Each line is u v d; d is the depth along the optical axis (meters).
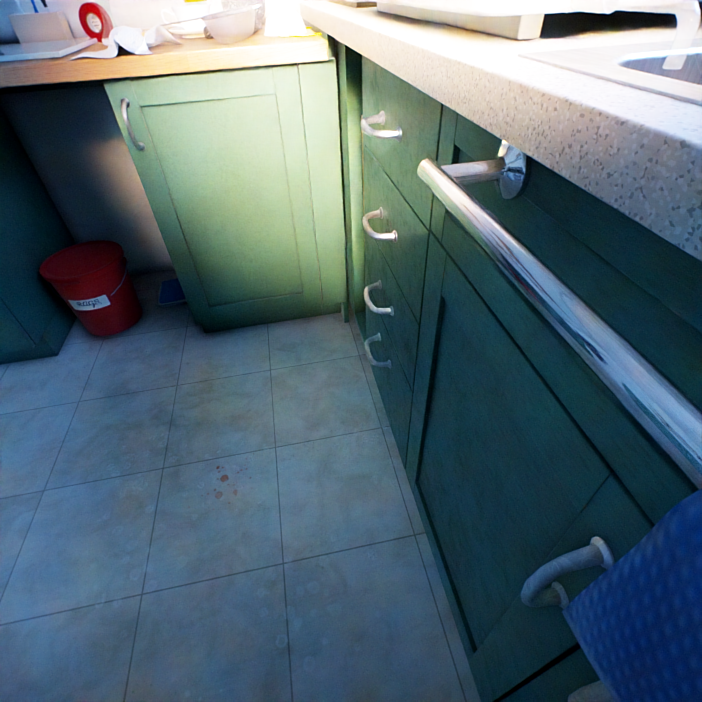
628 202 0.192
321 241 1.270
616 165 0.195
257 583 0.870
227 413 1.217
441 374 0.600
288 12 1.028
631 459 0.249
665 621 0.137
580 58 0.297
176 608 0.842
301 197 1.164
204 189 1.107
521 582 0.445
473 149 0.382
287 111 1.013
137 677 0.760
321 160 1.109
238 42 0.964
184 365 1.380
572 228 0.268
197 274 1.268
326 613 0.823
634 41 0.360
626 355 0.152
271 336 1.472
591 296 0.271
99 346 1.474
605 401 0.263
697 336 0.203
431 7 0.462
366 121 0.639
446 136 0.436
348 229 1.214
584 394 0.282
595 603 0.170
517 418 0.396
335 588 0.856
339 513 0.975
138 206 1.646
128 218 1.670
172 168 1.057
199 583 0.875
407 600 0.834
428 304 0.583
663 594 0.135
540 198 0.296
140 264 1.811
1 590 0.882
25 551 0.942
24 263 1.345
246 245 1.238
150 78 0.918
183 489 1.040
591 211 0.249
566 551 0.335
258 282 1.331
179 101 0.957
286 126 1.035
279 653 0.778
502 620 0.496
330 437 1.138
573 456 0.305
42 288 1.420
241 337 1.476
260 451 1.114
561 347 0.299
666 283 0.207
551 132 0.237
